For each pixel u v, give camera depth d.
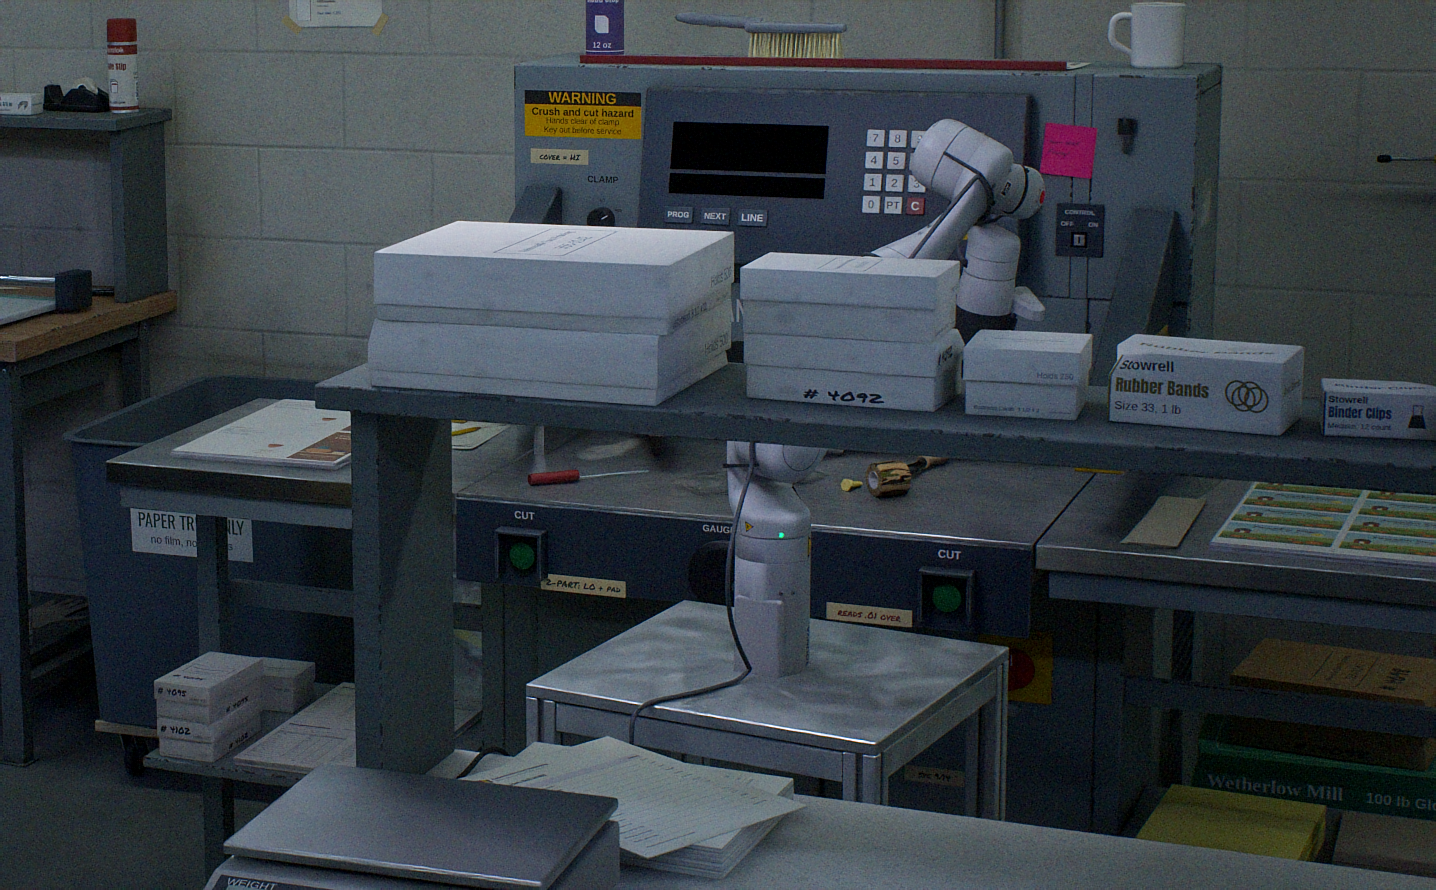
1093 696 4.020
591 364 2.573
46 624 6.005
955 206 3.386
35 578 6.410
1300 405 2.446
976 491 4.045
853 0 5.383
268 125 5.969
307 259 5.979
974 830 2.693
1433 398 2.347
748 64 4.402
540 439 4.329
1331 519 3.795
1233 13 5.086
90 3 6.109
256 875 2.413
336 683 5.431
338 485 4.177
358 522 2.748
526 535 4.011
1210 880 2.554
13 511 5.613
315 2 5.874
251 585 4.604
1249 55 5.086
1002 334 2.543
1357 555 3.604
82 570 6.351
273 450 4.345
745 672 3.369
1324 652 4.405
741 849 2.626
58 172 6.212
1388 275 5.043
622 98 4.457
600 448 4.376
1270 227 5.118
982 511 3.924
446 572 2.905
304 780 2.594
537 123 4.526
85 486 5.445
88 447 5.422
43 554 6.390
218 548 4.578
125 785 5.572
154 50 6.059
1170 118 4.098
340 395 2.678
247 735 4.527
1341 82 5.025
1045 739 4.059
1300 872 2.570
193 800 5.478
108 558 5.458
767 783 2.749
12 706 5.690
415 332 2.644
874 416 2.493
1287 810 3.966
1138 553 3.682
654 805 2.688
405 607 2.811
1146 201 4.131
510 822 2.473
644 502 4.013
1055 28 5.227
